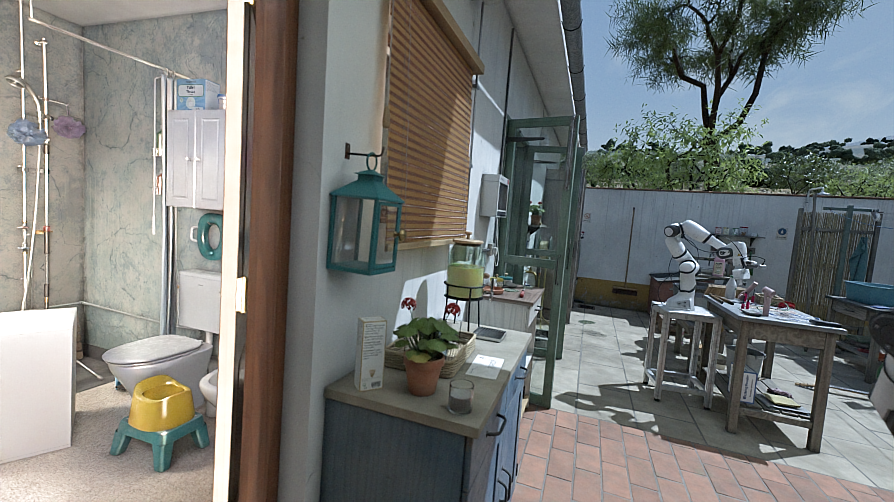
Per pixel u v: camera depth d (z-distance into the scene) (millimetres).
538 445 2405
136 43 2861
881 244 5561
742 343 2708
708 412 3046
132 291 3019
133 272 3004
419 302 1714
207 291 2574
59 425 2062
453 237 1850
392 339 1503
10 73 2725
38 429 2015
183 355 2344
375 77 1216
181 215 2798
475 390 1174
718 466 2351
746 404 2771
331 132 1044
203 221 2665
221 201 2393
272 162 1019
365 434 1092
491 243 2805
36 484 1826
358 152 1169
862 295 4340
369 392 1111
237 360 1183
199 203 2457
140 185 2928
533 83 3817
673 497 2043
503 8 2522
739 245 2871
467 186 1995
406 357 1106
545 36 2950
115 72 2954
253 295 1086
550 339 2847
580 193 5232
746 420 2970
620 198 6657
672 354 4421
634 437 2591
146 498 1776
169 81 2545
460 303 2286
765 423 2950
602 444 2474
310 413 1080
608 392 3264
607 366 3872
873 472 2444
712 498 2062
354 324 1242
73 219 3108
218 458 1120
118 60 2936
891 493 2253
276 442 1098
